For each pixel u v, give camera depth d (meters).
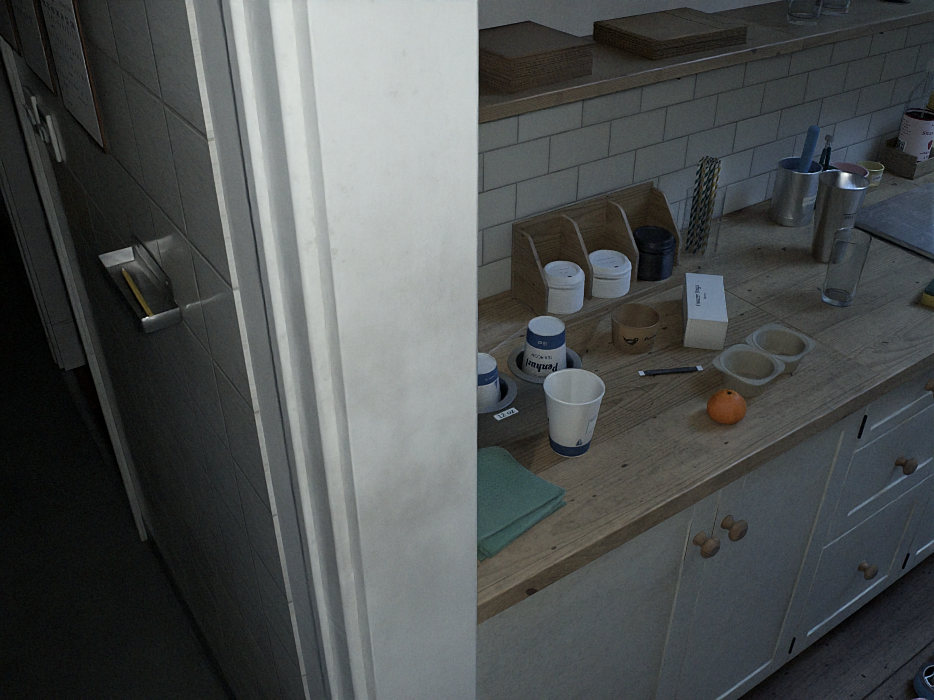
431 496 0.794
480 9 1.413
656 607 1.434
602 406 1.424
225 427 1.070
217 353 0.981
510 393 1.450
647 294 1.704
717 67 1.461
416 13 0.563
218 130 0.745
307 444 0.759
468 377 0.749
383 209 0.619
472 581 0.893
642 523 1.227
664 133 1.784
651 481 1.274
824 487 1.604
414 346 0.697
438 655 0.921
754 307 1.680
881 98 2.178
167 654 2.088
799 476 1.517
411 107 0.593
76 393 2.965
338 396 0.694
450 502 0.813
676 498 1.250
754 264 1.825
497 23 1.444
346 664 0.897
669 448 1.335
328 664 0.938
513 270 1.676
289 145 0.581
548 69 1.297
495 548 1.145
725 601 1.587
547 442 1.349
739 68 1.822
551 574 1.152
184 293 1.028
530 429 1.376
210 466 1.240
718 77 1.799
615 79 1.344
